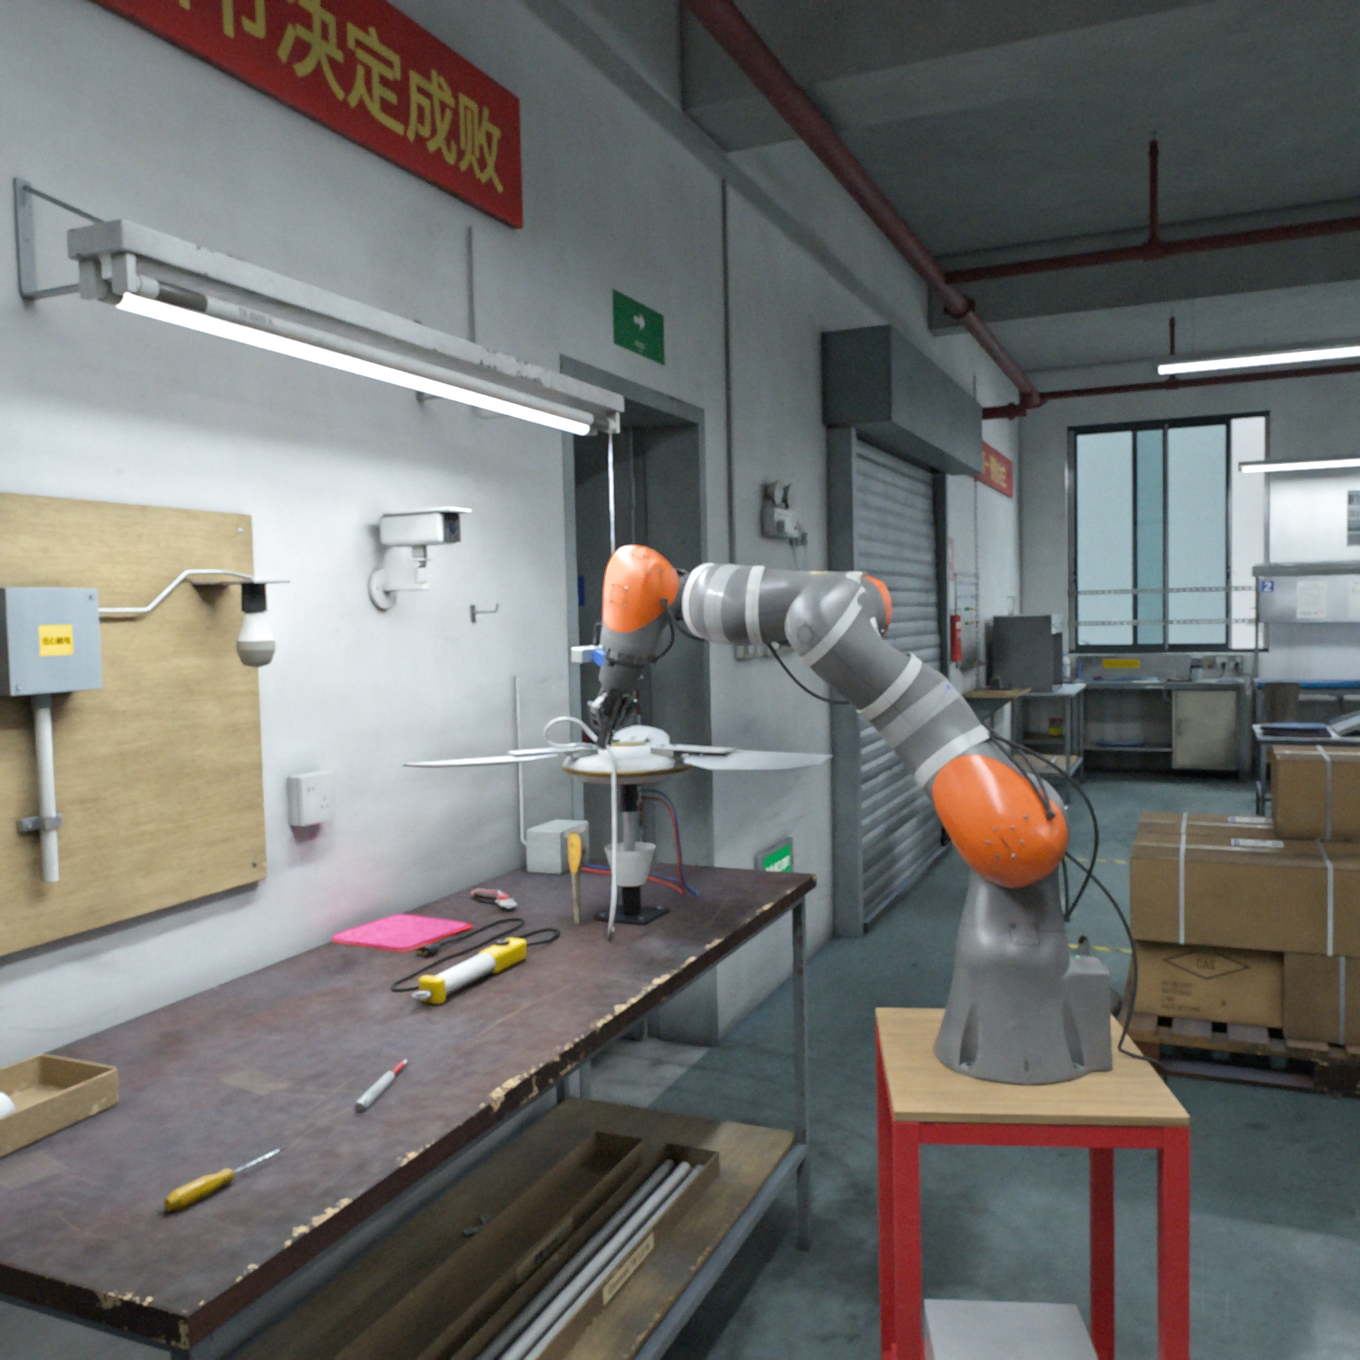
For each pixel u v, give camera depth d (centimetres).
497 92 269.6
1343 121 515.5
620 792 229.8
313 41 213.8
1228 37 330.6
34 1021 165.6
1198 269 644.6
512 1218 229.2
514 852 281.1
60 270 169.3
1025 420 1048.5
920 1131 166.1
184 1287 105.5
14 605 154.9
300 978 196.3
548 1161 257.4
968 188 587.4
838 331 503.7
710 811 392.3
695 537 385.7
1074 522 1047.5
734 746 413.2
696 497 384.8
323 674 220.0
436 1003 180.8
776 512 438.0
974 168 560.8
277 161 209.0
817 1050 389.2
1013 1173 301.7
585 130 313.3
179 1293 104.6
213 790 193.0
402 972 198.3
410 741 244.2
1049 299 675.9
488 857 270.9
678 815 393.9
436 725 252.5
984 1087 173.4
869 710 183.9
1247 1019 365.8
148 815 181.1
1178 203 616.6
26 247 163.9
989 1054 176.2
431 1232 228.7
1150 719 1021.9
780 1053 387.3
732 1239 225.9
